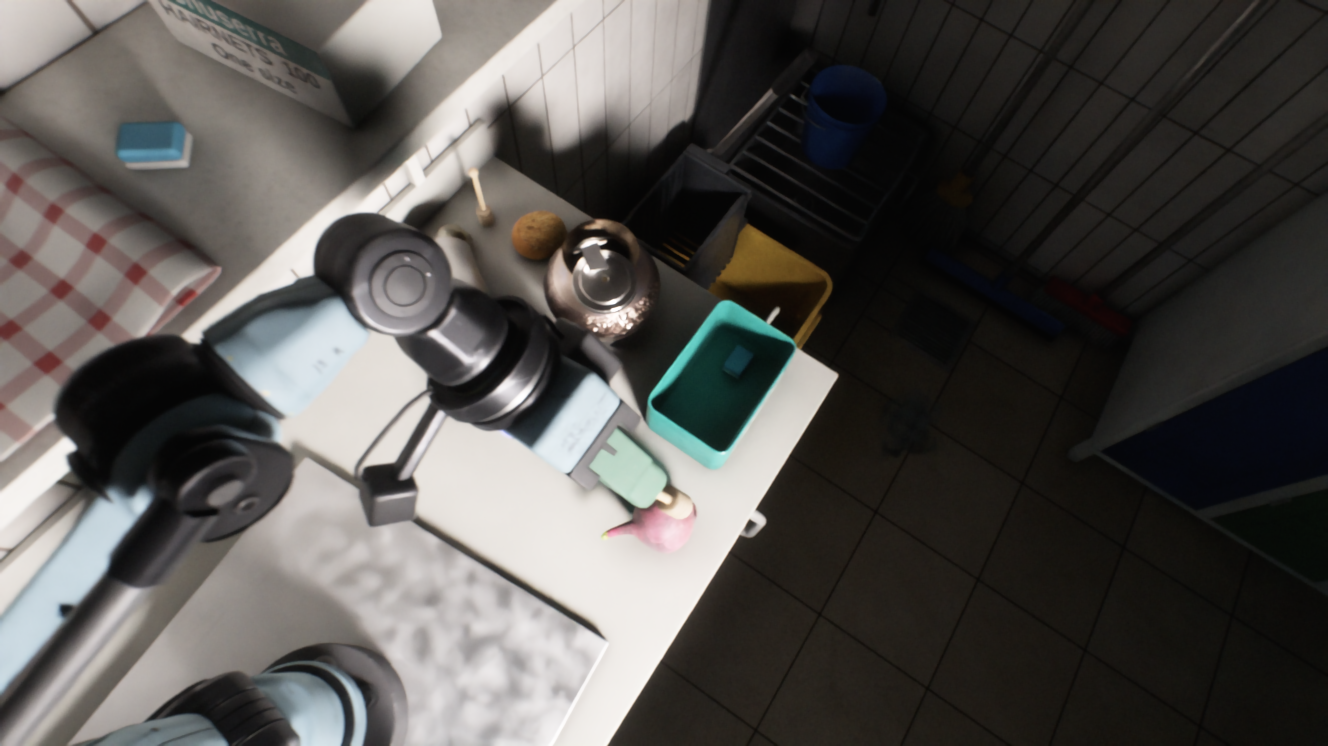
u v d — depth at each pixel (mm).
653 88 1416
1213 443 1553
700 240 1824
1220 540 1870
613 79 1249
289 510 798
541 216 959
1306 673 1755
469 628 768
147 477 226
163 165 476
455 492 839
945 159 2002
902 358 1992
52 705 232
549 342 362
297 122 506
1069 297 2001
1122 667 1717
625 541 836
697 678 1617
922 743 1608
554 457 348
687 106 1634
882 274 2095
